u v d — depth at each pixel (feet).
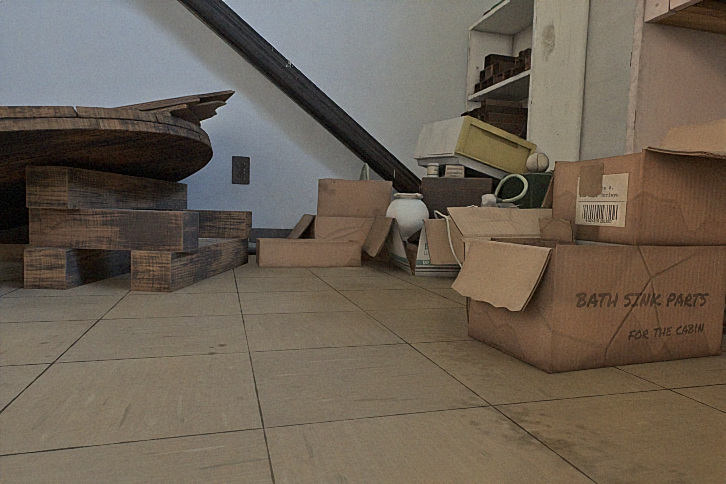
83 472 1.137
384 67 7.268
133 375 1.778
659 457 1.292
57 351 2.037
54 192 3.361
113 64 6.241
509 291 2.014
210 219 5.106
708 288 2.223
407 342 2.331
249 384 1.720
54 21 6.024
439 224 4.538
